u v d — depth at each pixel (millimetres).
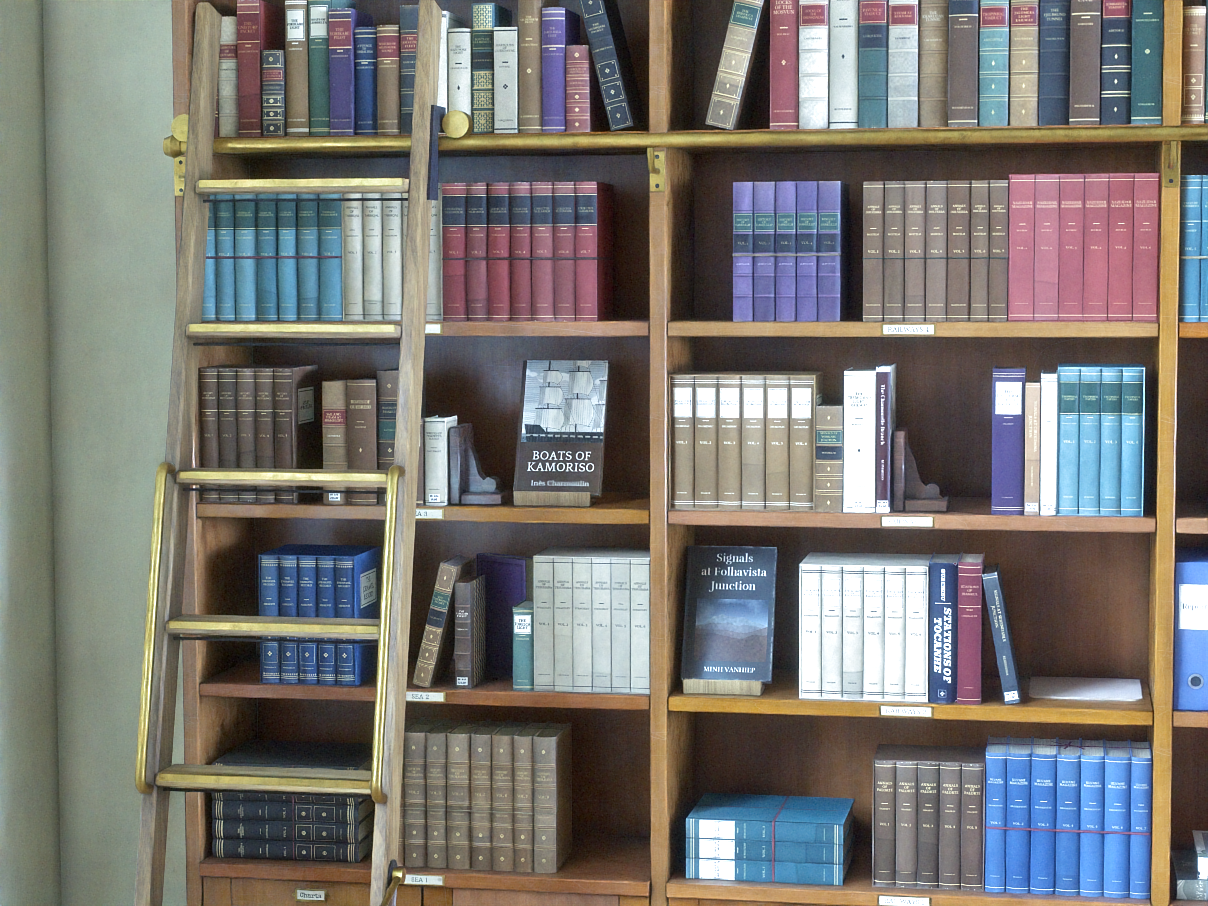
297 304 4400
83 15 4779
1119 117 4095
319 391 4719
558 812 4403
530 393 4445
